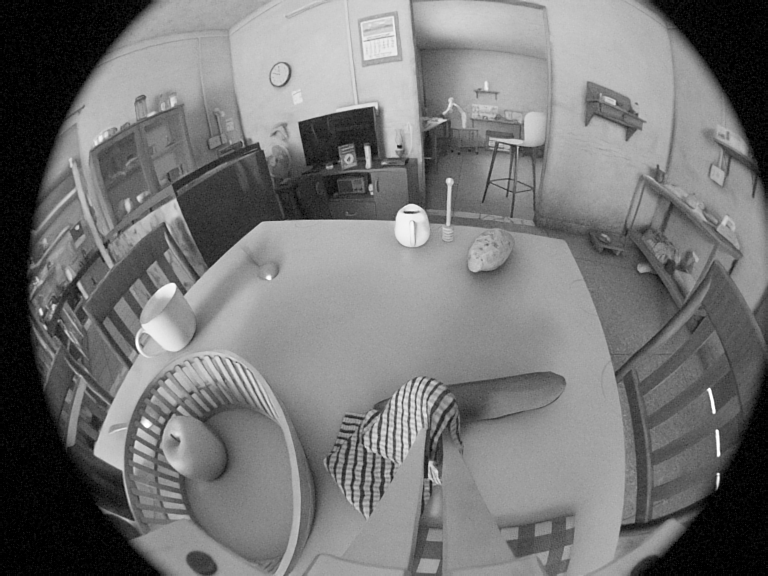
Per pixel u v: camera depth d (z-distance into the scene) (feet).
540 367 0.701
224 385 0.585
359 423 0.614
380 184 5.538
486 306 0.941
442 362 0.771
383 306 0.990
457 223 6.611
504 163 12.467
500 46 9.587
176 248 1.576
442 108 15.387
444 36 9.049
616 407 0.506
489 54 11.138
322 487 0.469
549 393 0.516
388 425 0.508
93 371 2.444
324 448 0.564
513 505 0.385
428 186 9.214
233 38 3.510
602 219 5.327
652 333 2.970
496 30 6.944
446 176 10.237
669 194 2.550
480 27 6.938
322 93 5.187
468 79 13.140
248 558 0.219
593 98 3.078
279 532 0.327
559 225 6.008
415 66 4.287
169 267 1.543
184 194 1.569
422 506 0.402
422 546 0.322
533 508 0.361
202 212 1.889
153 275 2.005
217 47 3.308
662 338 0.809
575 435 0.491
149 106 2.321
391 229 1.482
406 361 0.787
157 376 0.440
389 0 2.896
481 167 11.527
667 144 2.725
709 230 1.410
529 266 1.112
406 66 4.322
